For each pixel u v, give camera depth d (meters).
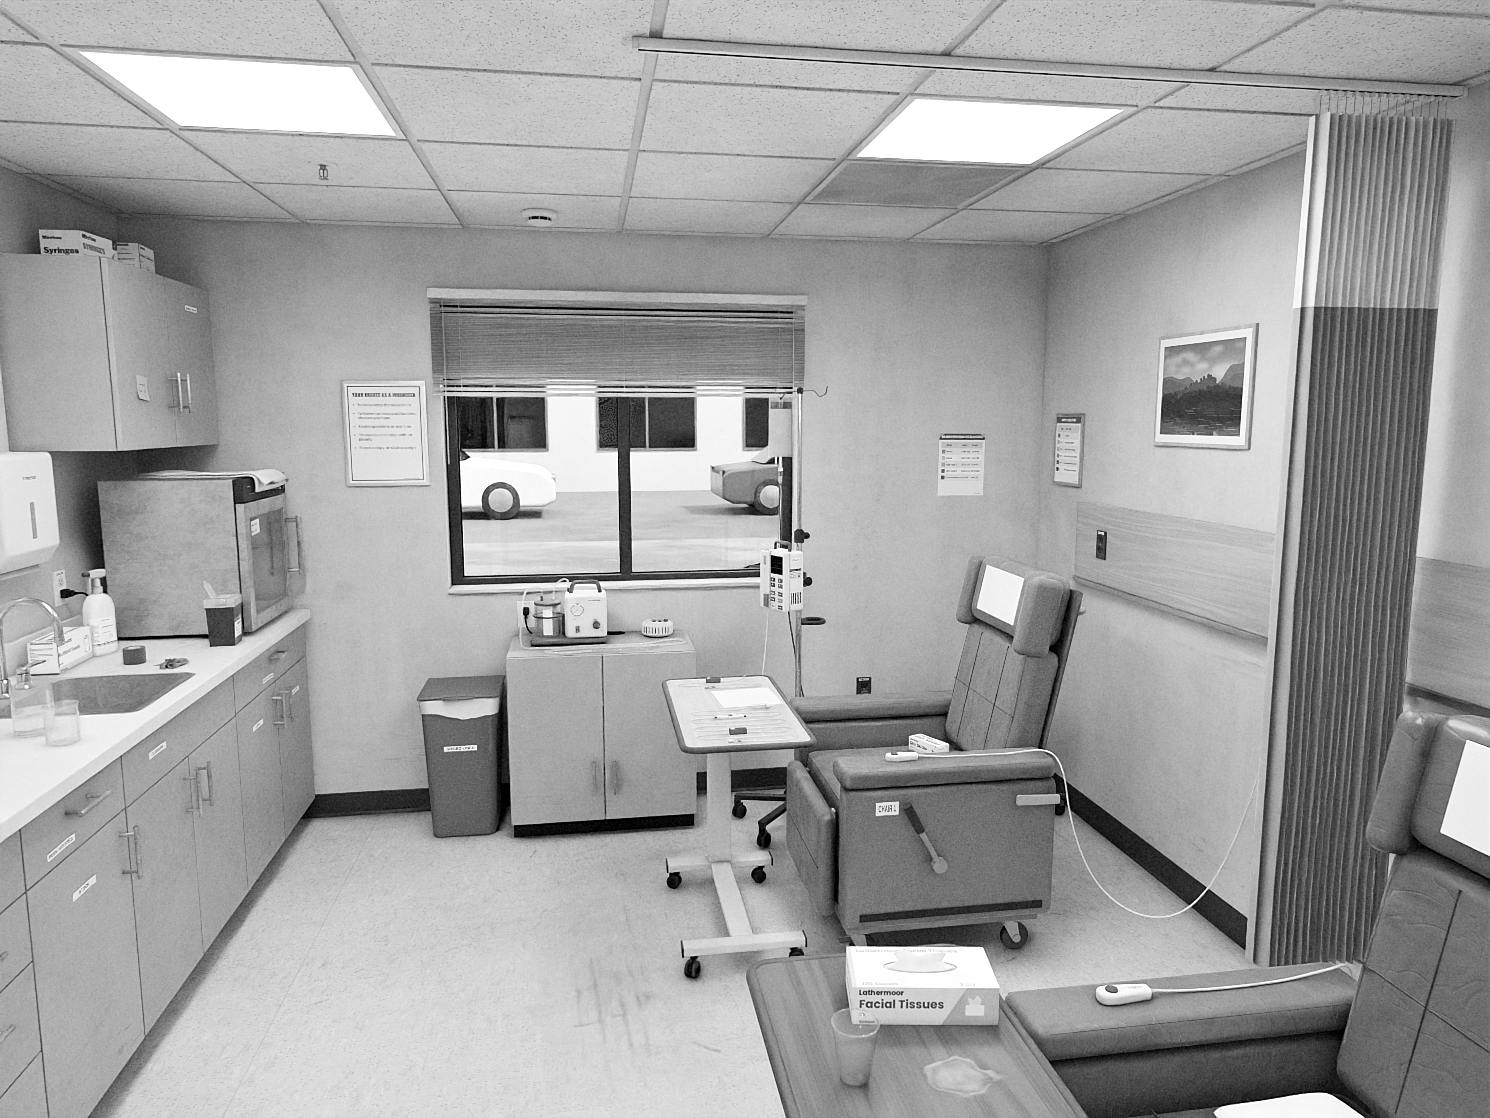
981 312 4.431
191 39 2.021
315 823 4.182
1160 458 3.617
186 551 3.484
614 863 3.804
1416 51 2.091
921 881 2.998
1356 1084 1.698
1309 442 2.358
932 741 3.512
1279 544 2.418
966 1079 1.412
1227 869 3.290
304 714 4.058
